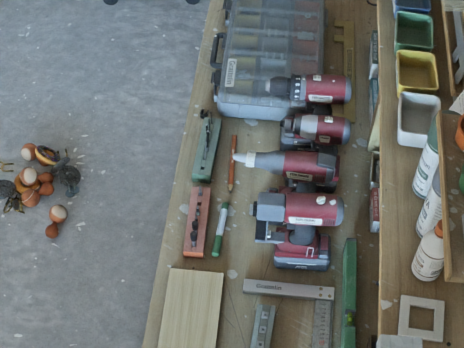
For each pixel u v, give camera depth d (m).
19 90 3.184
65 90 3.184
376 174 1.849
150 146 3.007
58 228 2.774
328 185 1.803
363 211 1.799
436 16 1.805
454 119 1.283
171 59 3.296
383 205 1.471
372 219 1.741
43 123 3.075
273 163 1.618
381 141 1.568
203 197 1.788
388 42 1.745
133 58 3.299
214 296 1.642
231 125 1.953
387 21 1.789
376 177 1.847
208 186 1.839
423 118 1.601
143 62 3.285
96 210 2.824
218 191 1.830
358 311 1.642
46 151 2.939
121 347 2.497
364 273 1.699
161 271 1.698
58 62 3.284
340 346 1.592
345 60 2.091
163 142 3.020
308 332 1.612
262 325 1.594
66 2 3.525
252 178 1.854
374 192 1.771
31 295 2.606
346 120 1.679
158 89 3.190
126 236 2.758
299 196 1.553
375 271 1.702
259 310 1.615
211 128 1.903
